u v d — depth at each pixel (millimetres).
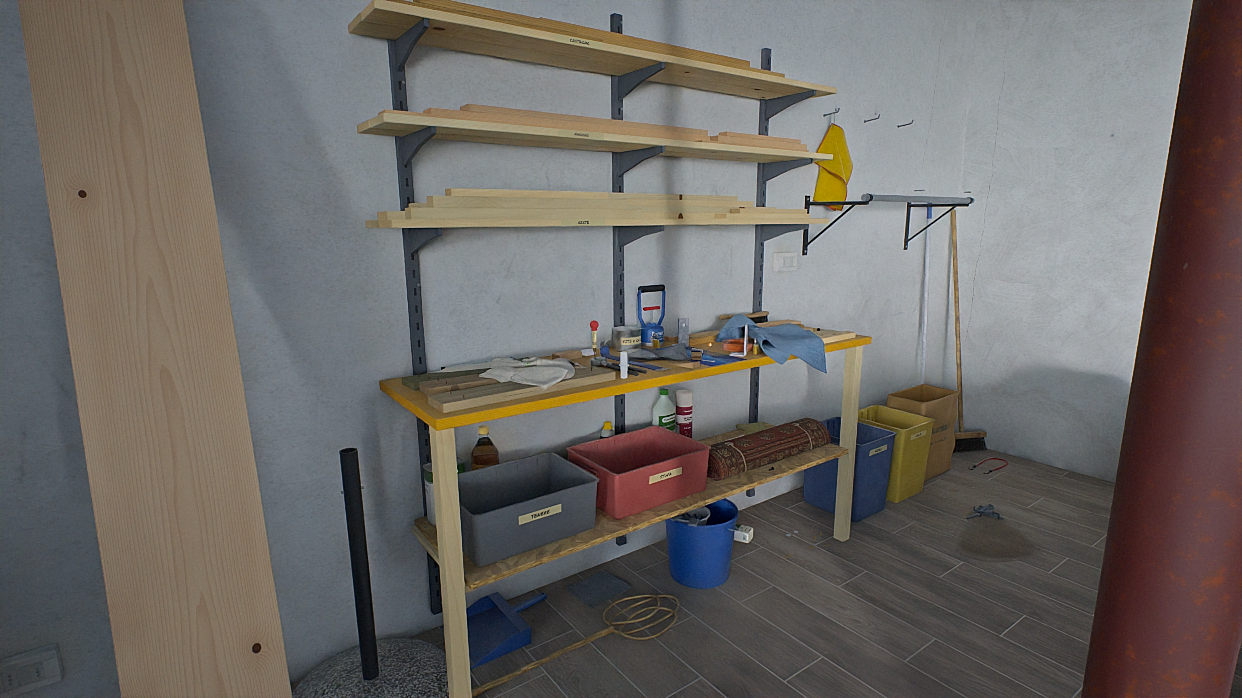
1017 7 3169
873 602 2128
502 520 1624
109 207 1157
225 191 1500
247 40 1479
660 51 2022
